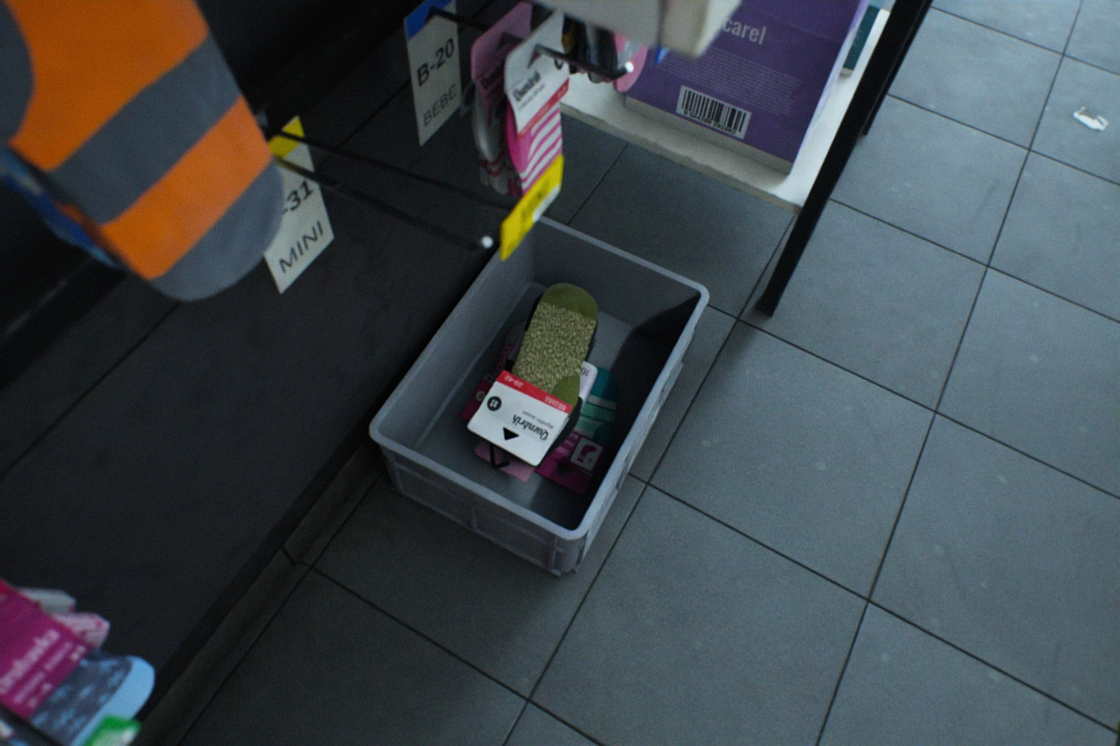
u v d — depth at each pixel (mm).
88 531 602
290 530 923
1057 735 928
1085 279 1285
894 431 1122
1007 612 999
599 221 1287
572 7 316
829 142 1101
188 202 329
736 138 1059
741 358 1169
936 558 1030
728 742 904
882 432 1120
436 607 961
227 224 356
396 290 879
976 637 981
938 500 1072
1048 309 1250
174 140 310
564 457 1048
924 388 1161
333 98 628
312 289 726
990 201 1362
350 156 474
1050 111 1490
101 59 269
